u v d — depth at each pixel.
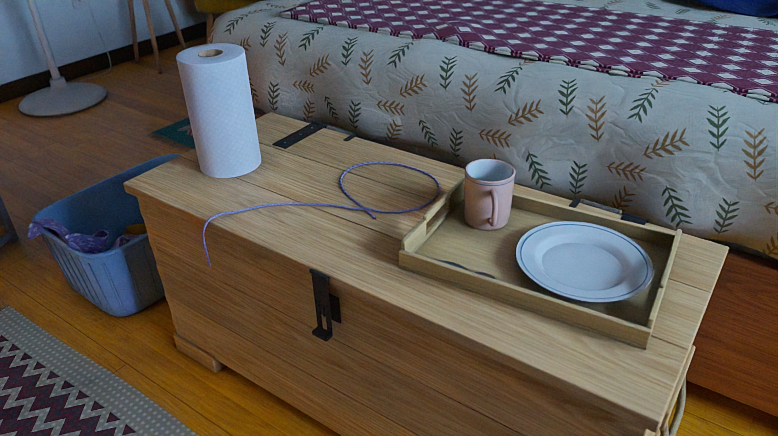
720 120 0.998
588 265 0.921
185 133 2.463
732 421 1.239
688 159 1.019
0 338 1.483
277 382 1.235
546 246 0.957
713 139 0.995
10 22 2.732
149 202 1.162
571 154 1.139
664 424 0.861
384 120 1.356
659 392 0.728
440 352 0.886
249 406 1.299
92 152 2.342
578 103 1.112
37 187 2.120
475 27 1.378
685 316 0.838
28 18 2.790
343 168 1.219
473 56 1.268
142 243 1.469
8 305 1.588
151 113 2.651
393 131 1.357
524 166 1.189
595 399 0.733
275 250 0.989
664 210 1.061
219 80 1.091
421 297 0.884
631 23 1.405
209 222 1.066
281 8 1.645
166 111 2.666
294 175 1.199
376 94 1.346
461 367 0.874
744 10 1.486
